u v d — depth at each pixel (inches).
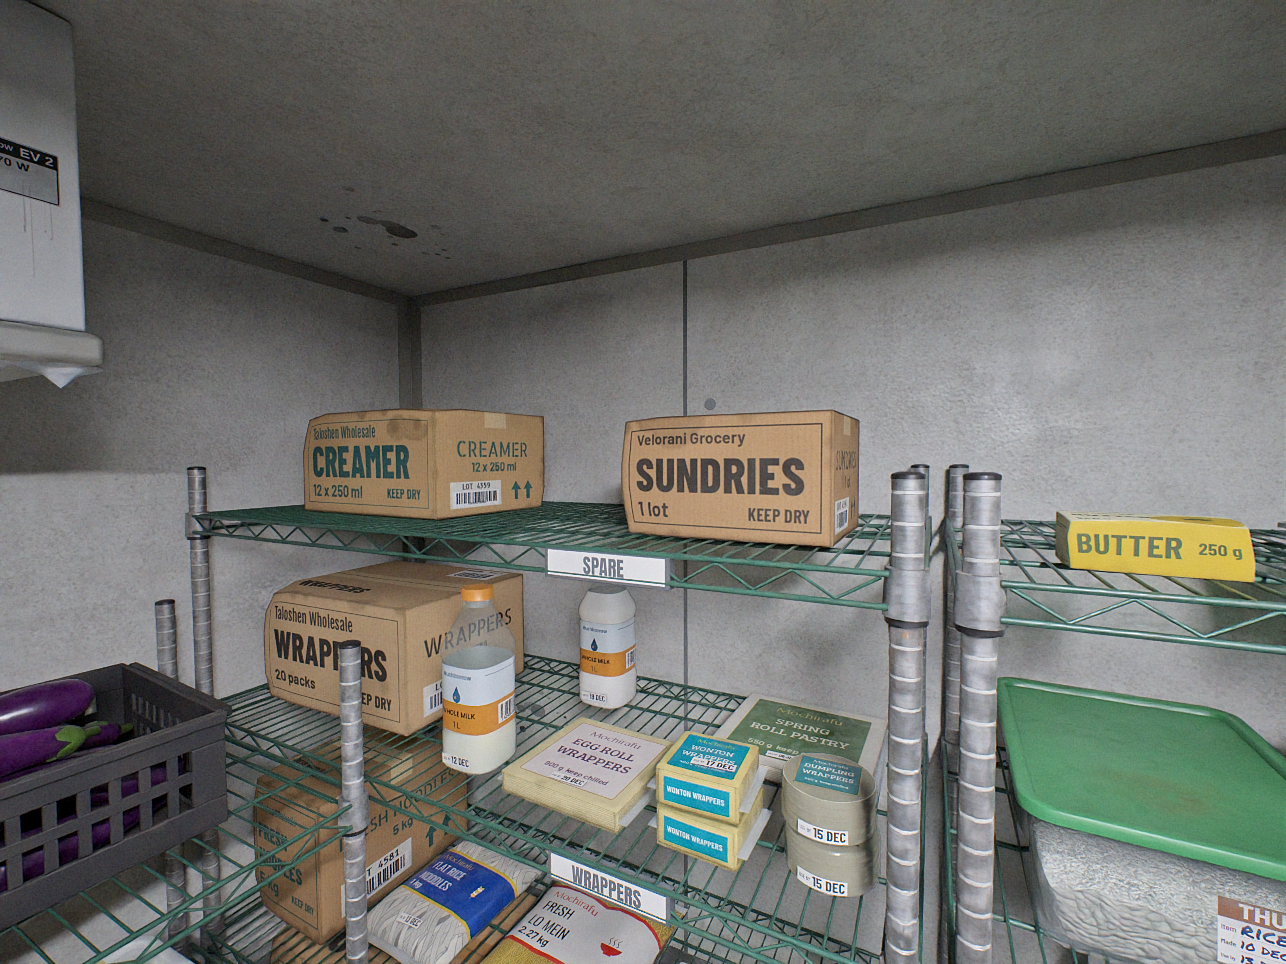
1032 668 32.93
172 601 36.99
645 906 22.79
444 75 23.30
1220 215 28.56
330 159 29.81
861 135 27.81
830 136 27.88
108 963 30.48
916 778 18.29
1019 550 33.01
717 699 40.13
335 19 20.30
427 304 54.07
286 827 39.28
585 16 20.21
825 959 39.06
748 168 30.94
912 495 17.90
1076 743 23.86
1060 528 19.49
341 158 29.71
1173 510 29.80
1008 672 33.48
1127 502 30.66
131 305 36.13
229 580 41.40
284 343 44.66
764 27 20.77
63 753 23.60
